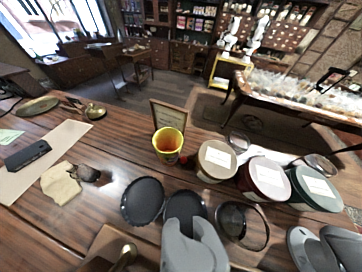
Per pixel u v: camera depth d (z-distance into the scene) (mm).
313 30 1938
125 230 209
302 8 1732
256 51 2437
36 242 178
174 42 2609
